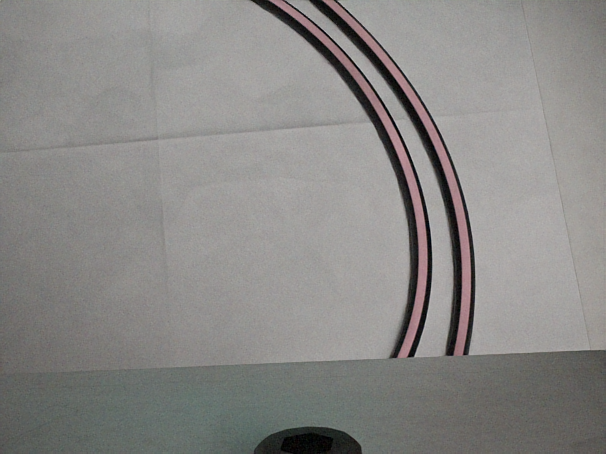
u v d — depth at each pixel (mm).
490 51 503
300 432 64
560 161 485
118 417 77
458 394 79
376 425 73
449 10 510
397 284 465
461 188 475
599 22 509
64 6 510
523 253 470
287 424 74
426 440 71
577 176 482
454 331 453
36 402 81
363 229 473
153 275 465
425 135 483
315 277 466
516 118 491
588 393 78
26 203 476
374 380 83
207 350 455
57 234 471
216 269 466
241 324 458
